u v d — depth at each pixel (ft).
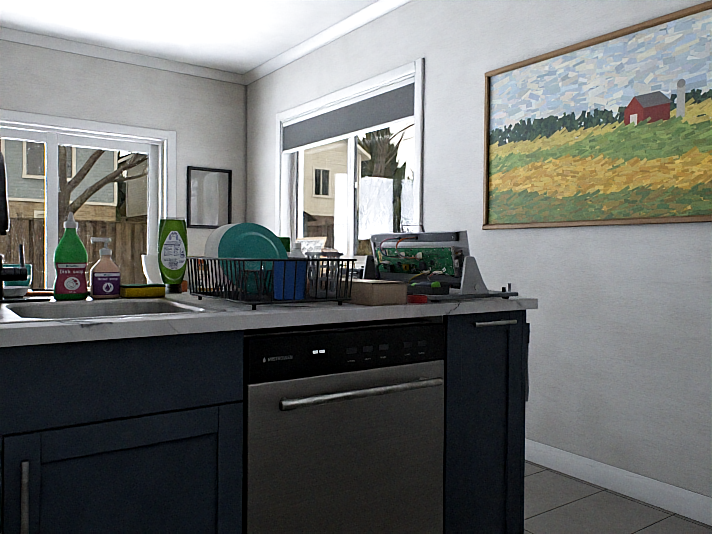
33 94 15.768
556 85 9.724
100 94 16.704
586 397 9.333
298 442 4.626
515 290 10.447
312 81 15.927
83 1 13.534
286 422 4.562
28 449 3.575
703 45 7.903
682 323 8.153
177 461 4.121
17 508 3.549
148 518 4.016
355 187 15.168
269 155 17.936
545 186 9.896
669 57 8.259
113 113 16.908
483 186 10.927
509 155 10.505
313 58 15.882
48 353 3.624
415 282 6.379
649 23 8.433
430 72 12.199
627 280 8.784
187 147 18.138
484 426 5.871
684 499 8.110
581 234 9.395
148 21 14.645
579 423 9.435
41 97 15.875
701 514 7.936
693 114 8.002
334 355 4.801
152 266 6.903
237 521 4.354
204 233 18.493
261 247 5.494
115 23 14.805
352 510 4.932
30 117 15.693
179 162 18.006
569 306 9.573
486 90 10.867
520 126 10.311
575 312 9.485
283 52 16.777
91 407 3.769
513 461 6.081
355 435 4.935
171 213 17.848
